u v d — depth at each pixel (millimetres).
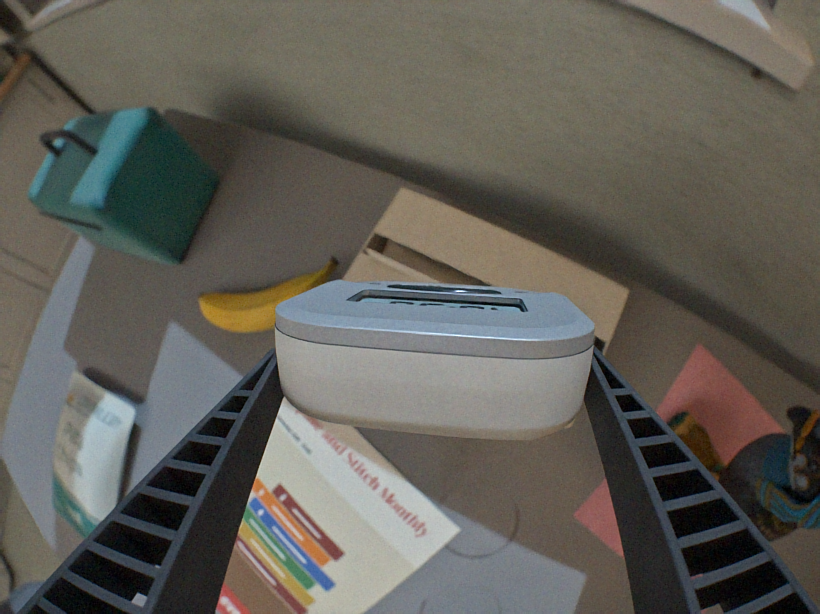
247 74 503
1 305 1100
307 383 97
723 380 327
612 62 233
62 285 531
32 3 498
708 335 344
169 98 726
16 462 457
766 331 376
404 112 435
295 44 394
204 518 69
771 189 224
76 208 335
